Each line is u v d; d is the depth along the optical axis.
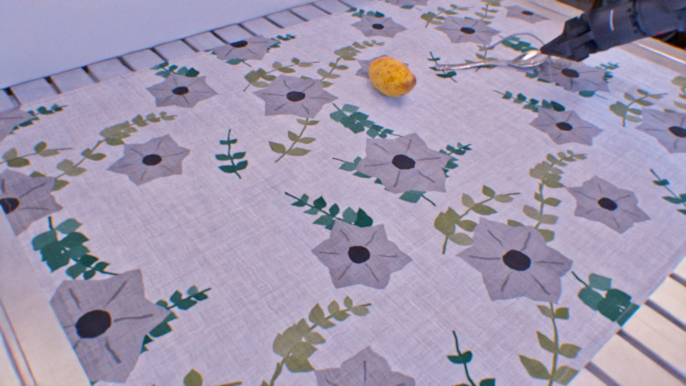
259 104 0.745
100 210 0.574
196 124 0.702
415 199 0.611
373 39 0.915
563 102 0.787
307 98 0.763
